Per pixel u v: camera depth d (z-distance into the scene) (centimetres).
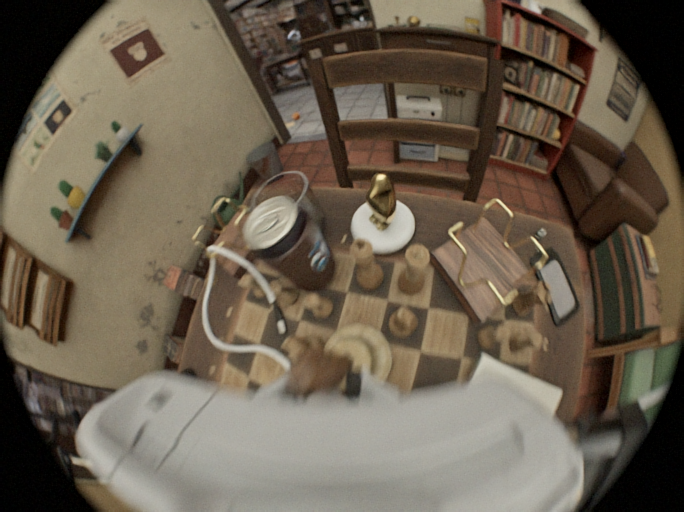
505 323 18.5
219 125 113.2
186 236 113.2
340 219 30.3
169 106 69.3
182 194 103.1
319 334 23.8
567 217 82.7
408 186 123.4
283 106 254.1
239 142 137.7
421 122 33.3
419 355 20.0
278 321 24.8
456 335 19.8
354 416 6.6
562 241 19.3
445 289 22.3
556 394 11.0
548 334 15.7
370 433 5.6
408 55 22.1
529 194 98.6
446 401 6.9
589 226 56.8
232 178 142.5
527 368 15.2
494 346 17.9
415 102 96.0
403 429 5.6
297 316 25.4
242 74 109.5
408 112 97.7
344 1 177.1
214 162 121.2
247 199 38.8
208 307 29.7
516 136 85.7
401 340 21.3
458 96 95.5
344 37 179.6
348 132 40.8
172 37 37.9
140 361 76.6
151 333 88.4
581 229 64.9
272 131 170.5
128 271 72.9
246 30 279.0
